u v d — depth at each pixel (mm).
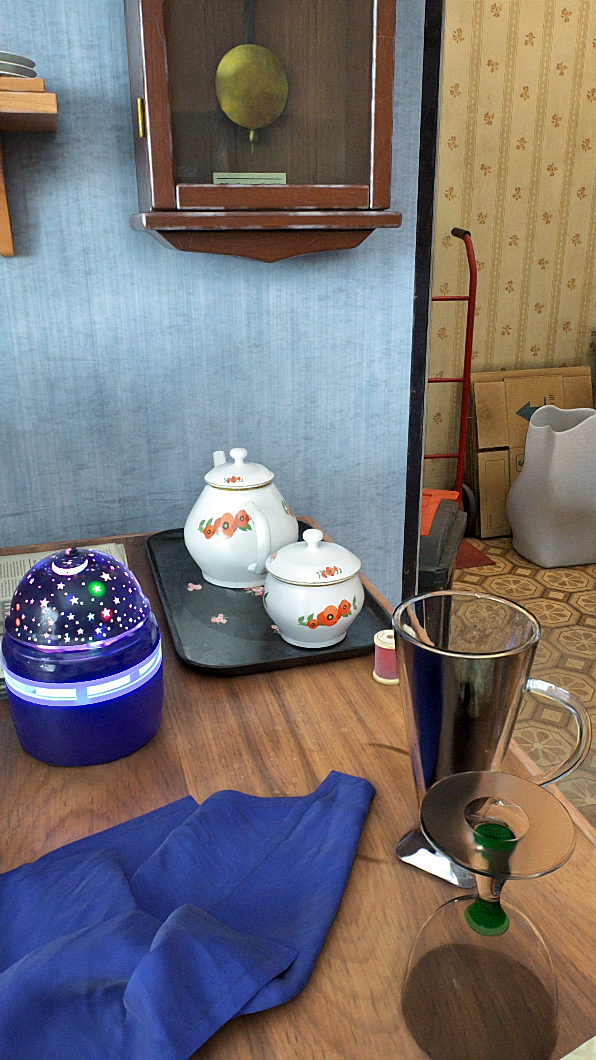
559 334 3124
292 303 1057
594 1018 410
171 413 1061
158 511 1101
